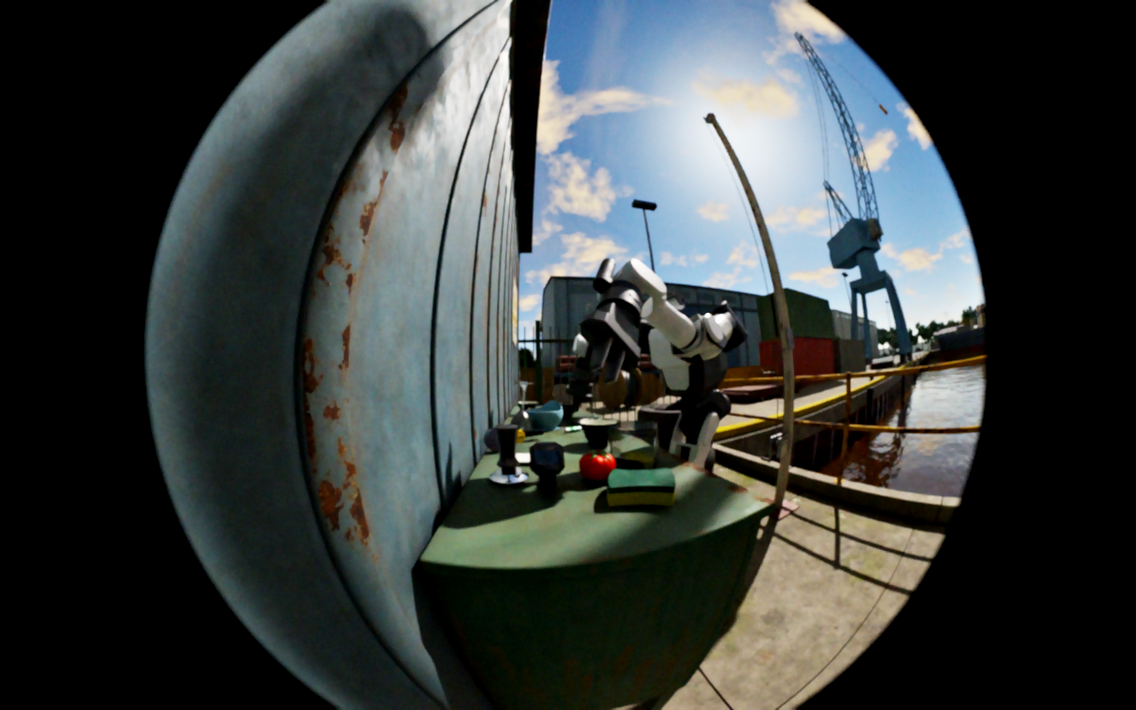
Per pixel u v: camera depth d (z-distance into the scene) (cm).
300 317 8.1
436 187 24.9
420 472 22.1
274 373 6.4
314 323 8.8
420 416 24.0
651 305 56.7
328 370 10.0
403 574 13.4
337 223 9.5
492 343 77.9
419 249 23.2
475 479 37.0
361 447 13.1
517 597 17.0
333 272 10.0
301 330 8.1
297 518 5.7
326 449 9.0
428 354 27.2
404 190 17.6
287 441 6.7
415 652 8.0
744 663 26.7
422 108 15.6
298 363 8.0
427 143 19.4
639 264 51.9
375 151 10.9
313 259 8.5
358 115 8.0
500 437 37.1
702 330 58.0
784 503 138.3
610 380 38.4
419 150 18.2
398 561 13.5
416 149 17.6
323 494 7.8
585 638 16.9
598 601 17.8
